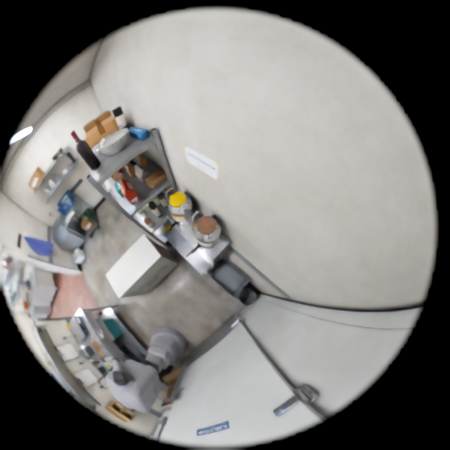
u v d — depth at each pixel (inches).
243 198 19.67
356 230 7.58
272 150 10.15
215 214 33.11
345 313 13.10
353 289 10.84
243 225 26.25
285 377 10.85
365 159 3.70
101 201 91.08
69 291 56.32
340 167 6.06
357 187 5.61
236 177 17.16
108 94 17.27
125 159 19.41
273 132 8.55
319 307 22.38
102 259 73.31
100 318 48.36
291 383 8.25
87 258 71.92
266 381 11.62
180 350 49.08
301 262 19.13
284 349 19.72
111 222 85.39
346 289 12.34
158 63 5.60
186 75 7.07
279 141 8.87
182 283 71.88
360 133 2.83
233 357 28.29
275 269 29.81
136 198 31.26
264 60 2.95
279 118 7.06
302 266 19.62
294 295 32.34
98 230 82.14
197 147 17.69
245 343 32.09
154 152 31.32
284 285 32.85
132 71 7.15
